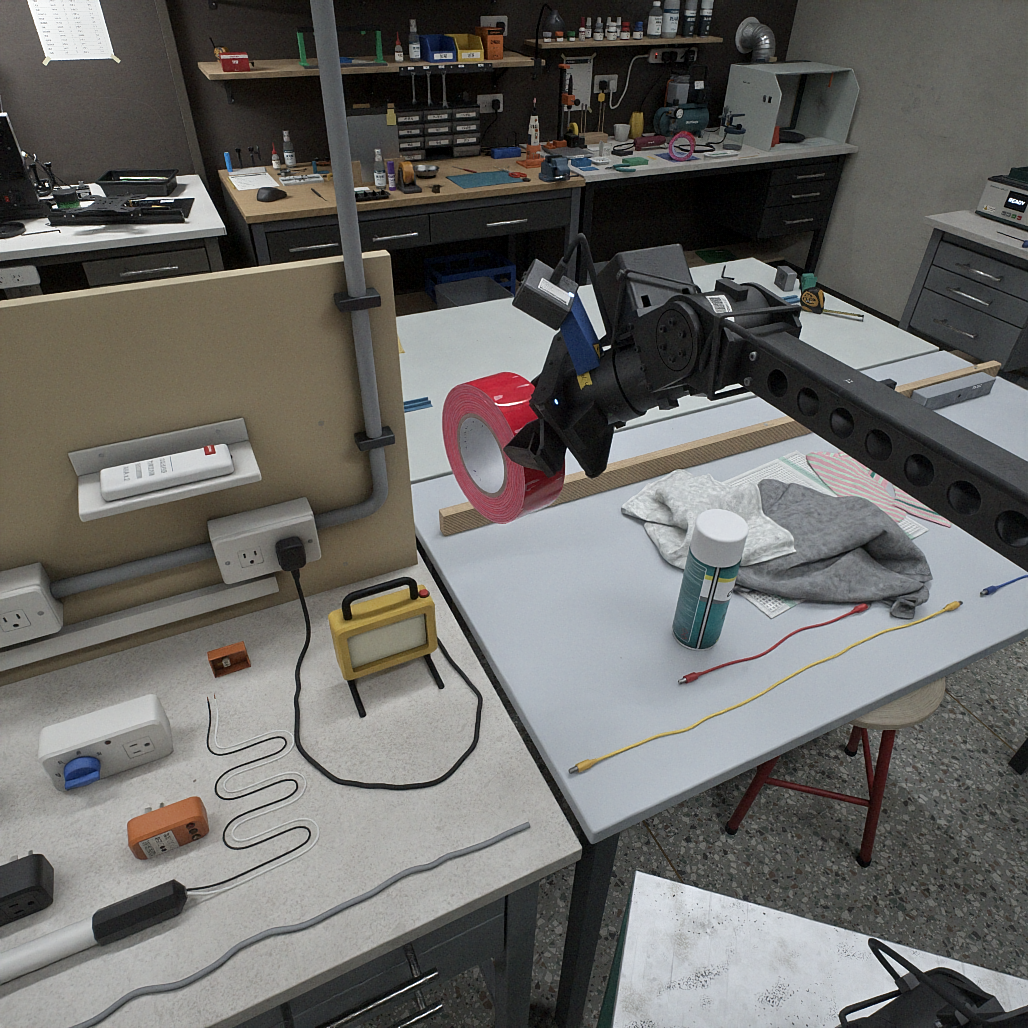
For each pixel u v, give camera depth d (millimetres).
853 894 1461
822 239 3681
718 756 815
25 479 767
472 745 836
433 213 2686
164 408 788
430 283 3339
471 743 845
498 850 746
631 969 677
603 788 781
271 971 656
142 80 2602
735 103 3381
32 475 767
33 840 745
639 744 823
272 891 710
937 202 3145
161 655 939
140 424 786
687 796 793
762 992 664
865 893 1463
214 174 2865
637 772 797
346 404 881
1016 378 2861
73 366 725
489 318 1740
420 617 872
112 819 765
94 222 2296
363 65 2630
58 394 733
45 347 704
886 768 1373
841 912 1433
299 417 864
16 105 2493
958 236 2526
